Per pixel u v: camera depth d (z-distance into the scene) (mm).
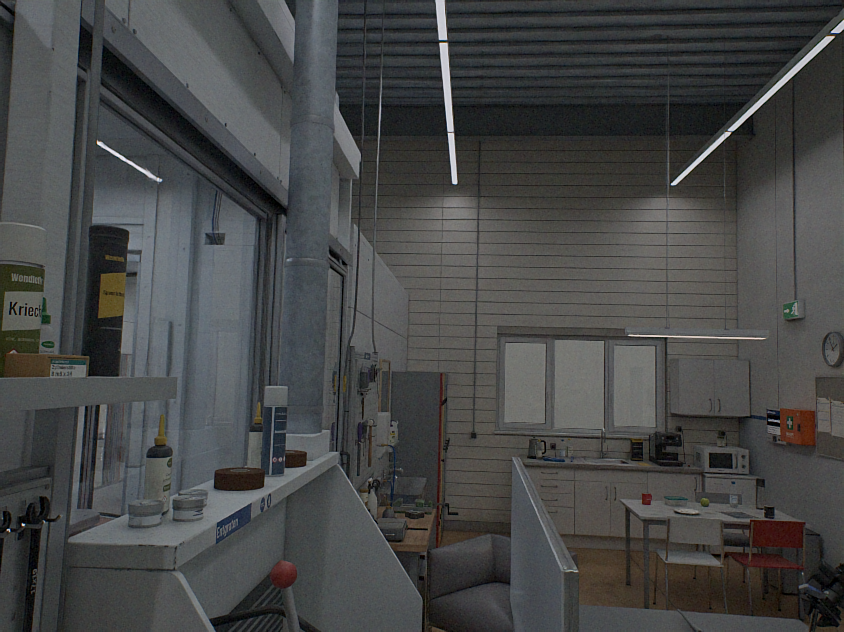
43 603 1017
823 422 5921
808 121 6347
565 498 7267
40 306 913
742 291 7752
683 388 7523
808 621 5288
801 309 6313
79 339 1112
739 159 7944
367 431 4419
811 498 6134
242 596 1963
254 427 1904
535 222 8128
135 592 1094
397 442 5964
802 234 6393
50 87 1109
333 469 2406
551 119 7757
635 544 7241
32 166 1098
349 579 2369
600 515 7227
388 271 6164
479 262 8133
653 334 5856
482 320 8072
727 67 6693
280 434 1834
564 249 8076
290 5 5758
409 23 5986
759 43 6209
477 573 4344
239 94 2210
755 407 7339
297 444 2169
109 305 984
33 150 1100
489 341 8045
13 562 938
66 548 1089
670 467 7193
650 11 5771
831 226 5890
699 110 7648
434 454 6484
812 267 6192
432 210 8227
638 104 7676
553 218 8117
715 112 7634
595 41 6294
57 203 1128
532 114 7777
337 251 3465
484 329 8061
